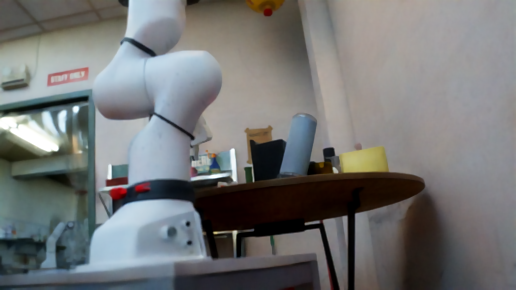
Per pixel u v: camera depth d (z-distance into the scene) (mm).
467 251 1064
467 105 985
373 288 2183
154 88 713
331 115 2478
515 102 769
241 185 947
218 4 3631
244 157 3218
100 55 3570
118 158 3285
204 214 1239
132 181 679
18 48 3670
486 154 917
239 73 3422
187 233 648
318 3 2706
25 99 3505
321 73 2559
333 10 2513
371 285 2189
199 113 741
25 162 7380
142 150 680
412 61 1328
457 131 1062
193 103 717
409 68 1366
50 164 7333
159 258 589
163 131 689
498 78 822
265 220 1582
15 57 3644
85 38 3635
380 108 1793
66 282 480
